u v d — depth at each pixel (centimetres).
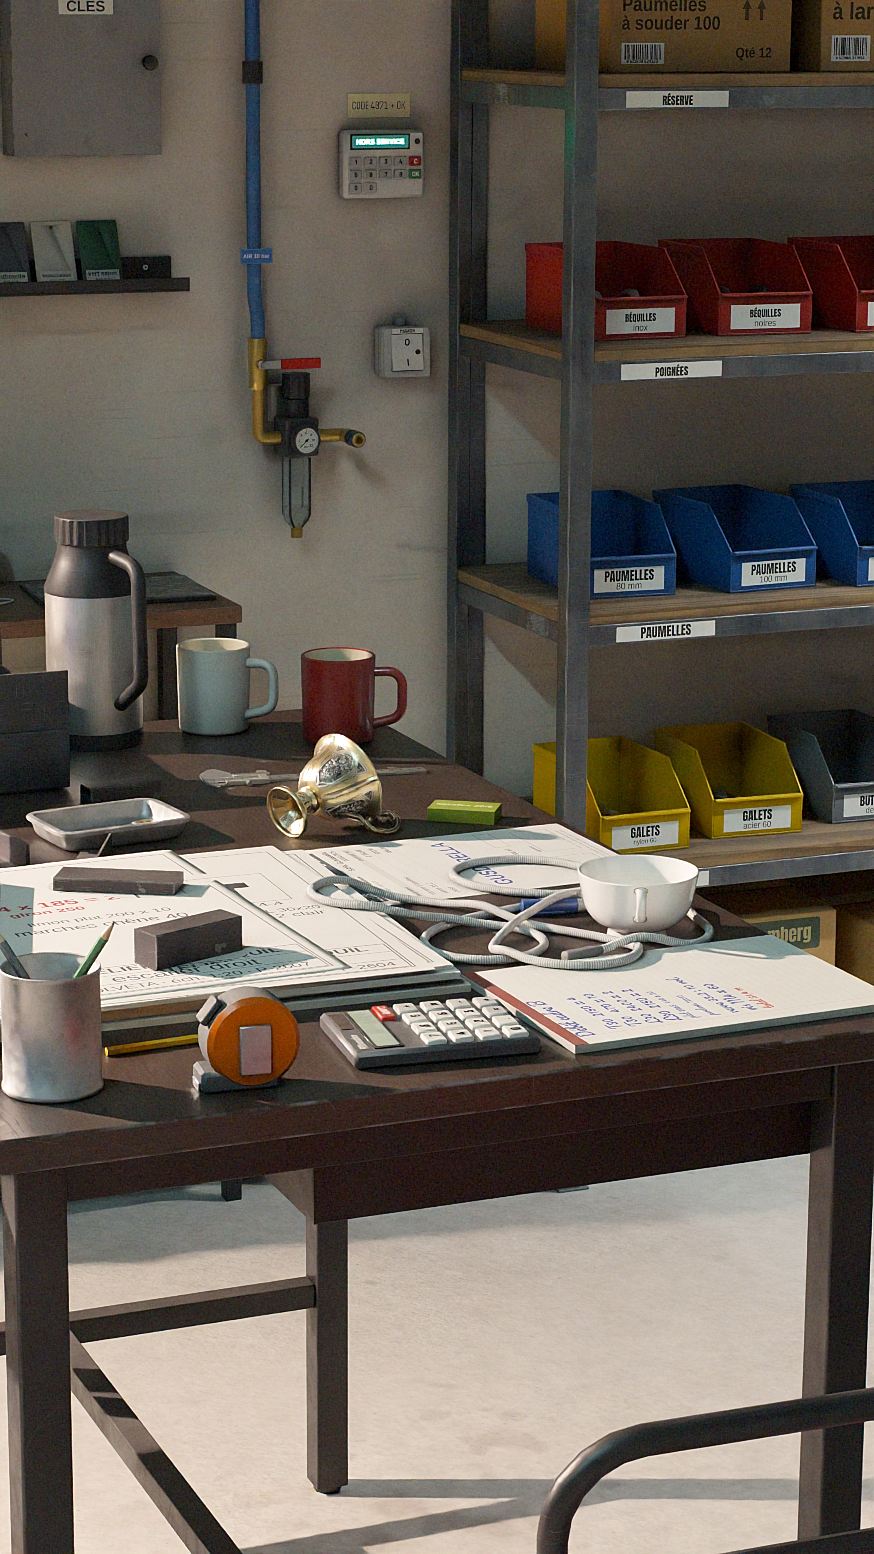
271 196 490.5
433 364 506.3
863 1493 396.2
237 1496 394.5
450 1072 251.2
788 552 495.3
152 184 483.2
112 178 480.7
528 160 505.0
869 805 512.7
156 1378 427.9
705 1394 423.9
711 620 483.6
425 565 513.2
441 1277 462.0
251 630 504.4
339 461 503.9
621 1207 489.0
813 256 502.7
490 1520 388.6
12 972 246.8
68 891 292.7
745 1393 424.3
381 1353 436.1
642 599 487.2
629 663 530.7
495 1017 258.9
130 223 483.2
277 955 273.5
